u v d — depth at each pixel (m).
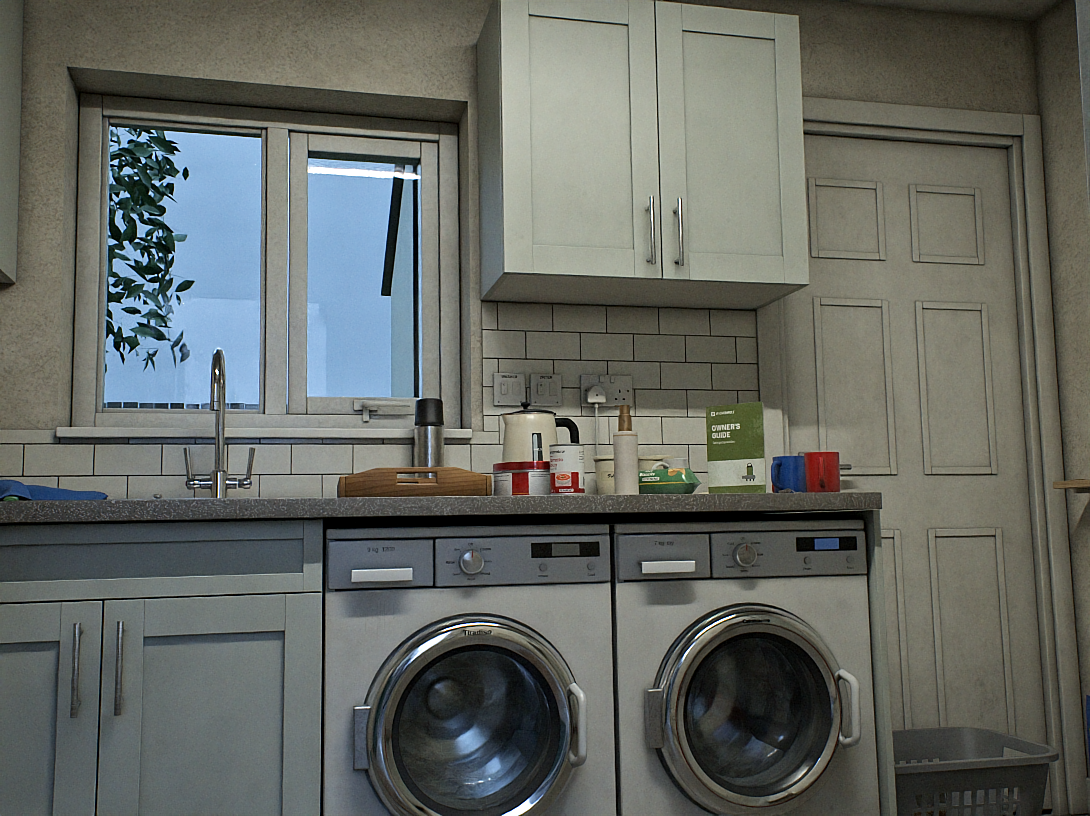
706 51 2.724
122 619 1.998
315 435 2.665
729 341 2.986
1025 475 3.216
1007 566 3.168
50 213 2.595
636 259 2.607
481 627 2.140
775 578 2.356
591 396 2.834
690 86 2.703
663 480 2.481
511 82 2.578
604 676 2.237
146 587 2.014
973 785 2.588
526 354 2.838
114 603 1.997
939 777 2.565
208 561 2.053
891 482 3.105
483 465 2.777
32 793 1.939
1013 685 3.129
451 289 2.976
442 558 2.177
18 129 2.577
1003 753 3.097
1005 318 3.259
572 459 2.248
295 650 2.066
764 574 2.346
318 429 2.669
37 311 2.564
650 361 2.925
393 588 2.257
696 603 2.304
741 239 2.691
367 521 2.698
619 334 2.908
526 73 2.590
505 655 2.168
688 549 2.309
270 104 2.888
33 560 1.979
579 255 2.573
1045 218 3.278
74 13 2.660
